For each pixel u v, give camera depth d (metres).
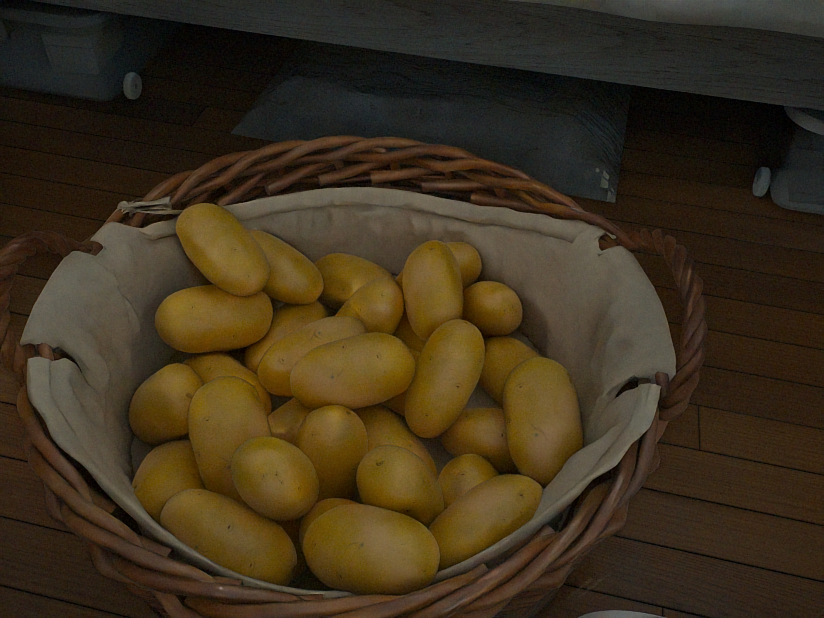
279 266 0.764
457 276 0.741
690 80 0.857
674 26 0.821
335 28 0.910
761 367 0.857
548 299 0.782
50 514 0.539
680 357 0.579
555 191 0.764
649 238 0.668
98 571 0.512
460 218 0.812
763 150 1.148
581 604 0.668
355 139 0.822
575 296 0.738
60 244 0.669
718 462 0.770
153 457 0.654
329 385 0.656
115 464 0.653
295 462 0.556
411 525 0.532
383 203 0.830
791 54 0.814
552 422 0.633
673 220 1.030
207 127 1.153
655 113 1.211
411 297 0.737
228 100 1.206
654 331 0.633
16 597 0.660
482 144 1.082
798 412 0.816
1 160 1.083
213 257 0.704
